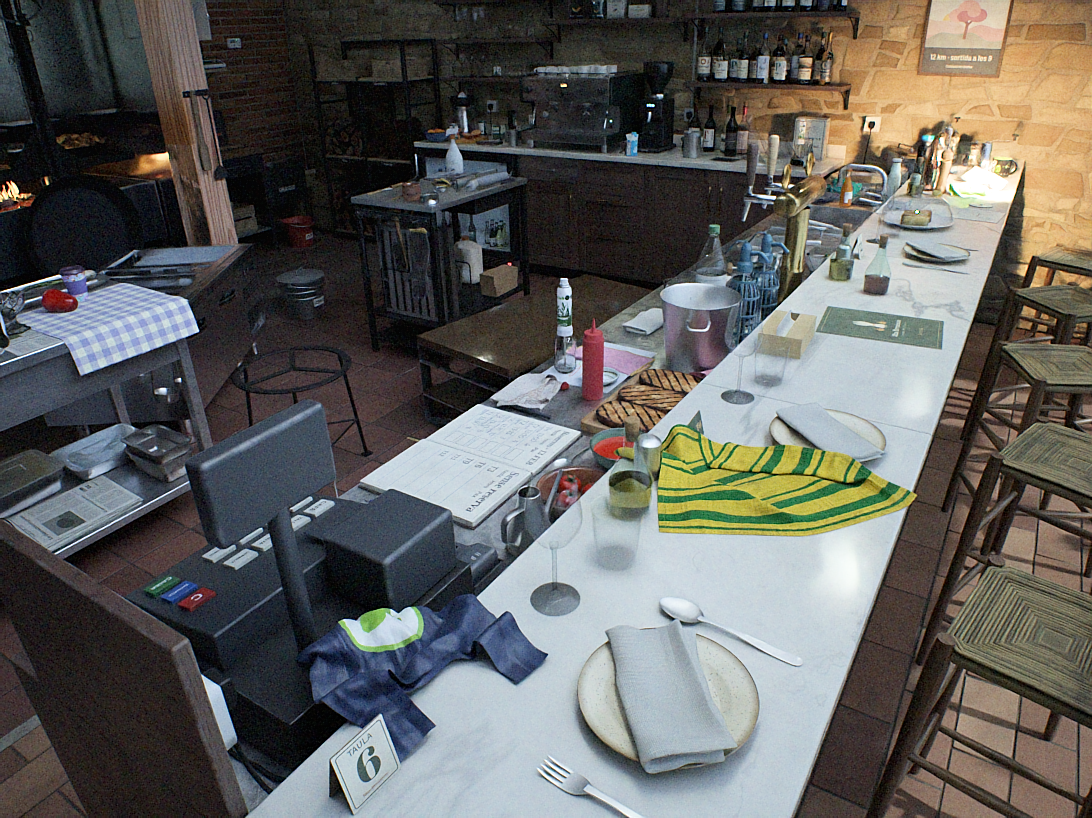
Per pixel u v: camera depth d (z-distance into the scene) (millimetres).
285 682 964
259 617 1012
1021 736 1990
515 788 795
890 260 2473
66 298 2544
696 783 795
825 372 1706
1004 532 2262
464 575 1165
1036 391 2299
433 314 4184
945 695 1737
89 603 723
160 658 674
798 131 4658
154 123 4503
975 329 4599
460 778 807
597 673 913
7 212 4039
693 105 5131
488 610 1026
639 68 5217
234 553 1149
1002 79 4132
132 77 4444
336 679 912
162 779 841
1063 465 1887
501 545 1383
